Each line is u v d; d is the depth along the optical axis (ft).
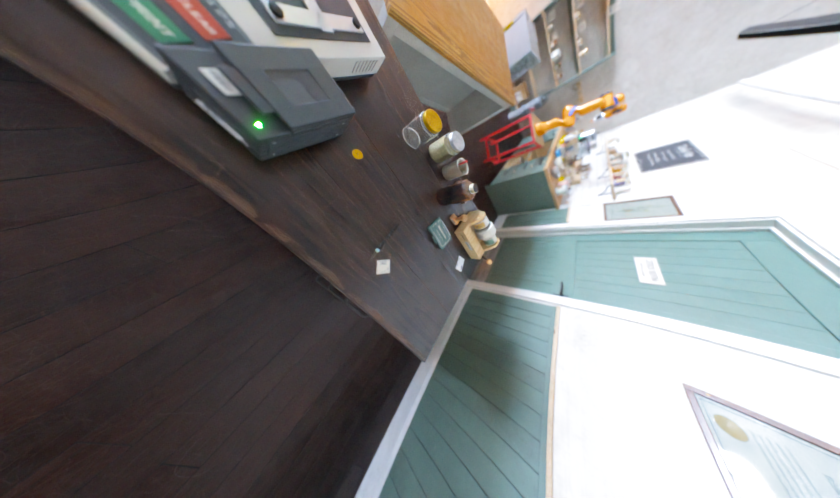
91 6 0.823
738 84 8.890
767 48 8.428
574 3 9.352
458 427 3.790
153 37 0.874
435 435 3.886
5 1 0.852
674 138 7.863
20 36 0.849
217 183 1.050
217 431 2.817
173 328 2.626
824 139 5.235
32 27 0.864
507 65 4.917
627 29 9.338
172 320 2.625
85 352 2.335
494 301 5.643
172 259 2.658
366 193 1.636
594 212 6.610
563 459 2.981
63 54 0.881
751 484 2.446
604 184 7.557
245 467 2.974
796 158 5.103
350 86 1.653
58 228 2.311
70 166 2.387
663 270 4.534
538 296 5.046
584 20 9.730
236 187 1.093
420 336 1.876
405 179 1.968
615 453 2.838
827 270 3.592
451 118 6.444
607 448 2.888
